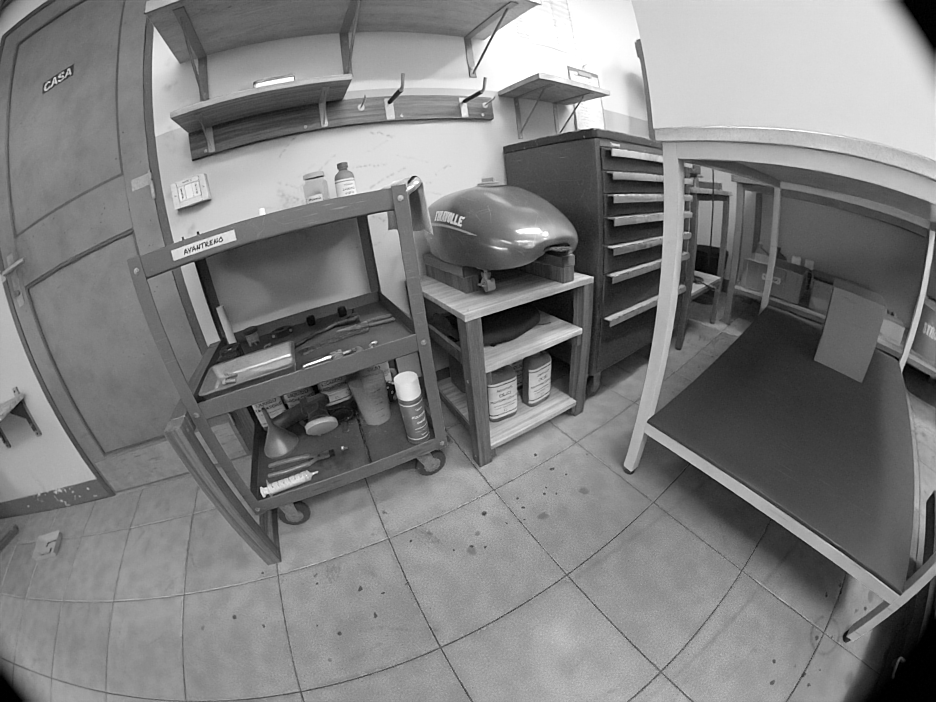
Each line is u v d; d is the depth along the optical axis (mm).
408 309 1194
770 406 629
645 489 767
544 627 493
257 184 821
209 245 466
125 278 702
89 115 443
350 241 1017
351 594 608
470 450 1047
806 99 193
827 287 1056
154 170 643
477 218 755
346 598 597
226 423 1002
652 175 870
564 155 880
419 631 520
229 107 604
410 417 835
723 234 1352
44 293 527
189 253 452
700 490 699
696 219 1116
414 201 759
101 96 442
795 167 270
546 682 376
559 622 496
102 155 529
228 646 424
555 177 949
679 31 320
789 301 1148
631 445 799
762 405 644
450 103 971
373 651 473
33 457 548
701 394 761
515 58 1014
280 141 805
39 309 524
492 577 631
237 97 568
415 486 929
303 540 755
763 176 759
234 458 1054
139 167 613
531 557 664
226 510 568
